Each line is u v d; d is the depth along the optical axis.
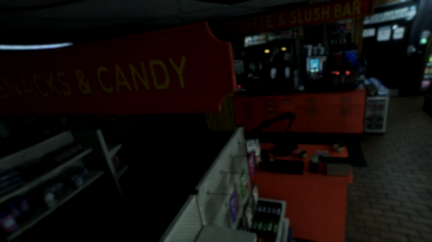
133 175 4.270
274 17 4.131
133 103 0.615
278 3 2.581
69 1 0.875
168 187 3.765
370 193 3.003
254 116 4.866
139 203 3.256
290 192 2.256
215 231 1.300
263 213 2.029
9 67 0.727
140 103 0.607
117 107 0.640
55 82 0.689
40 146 2.459
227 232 1.282
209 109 0.543
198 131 5.745
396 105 5.461
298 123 4.603
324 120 4.411
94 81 0.633
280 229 1.921
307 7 3.902
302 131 4.637
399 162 3.505
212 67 0.501
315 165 2.099
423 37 5.408
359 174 3.380
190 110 0.562
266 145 2.739
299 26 4.018
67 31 1.904
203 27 0.475
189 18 2.718
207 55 0.495
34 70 0.699
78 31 2.085
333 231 2.256
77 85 0.662
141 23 2.339
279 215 1.978
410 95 5.884
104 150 2.673
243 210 2.140
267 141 4.719
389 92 5.946
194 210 1.277
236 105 4.912
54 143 2.586
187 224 1.208
